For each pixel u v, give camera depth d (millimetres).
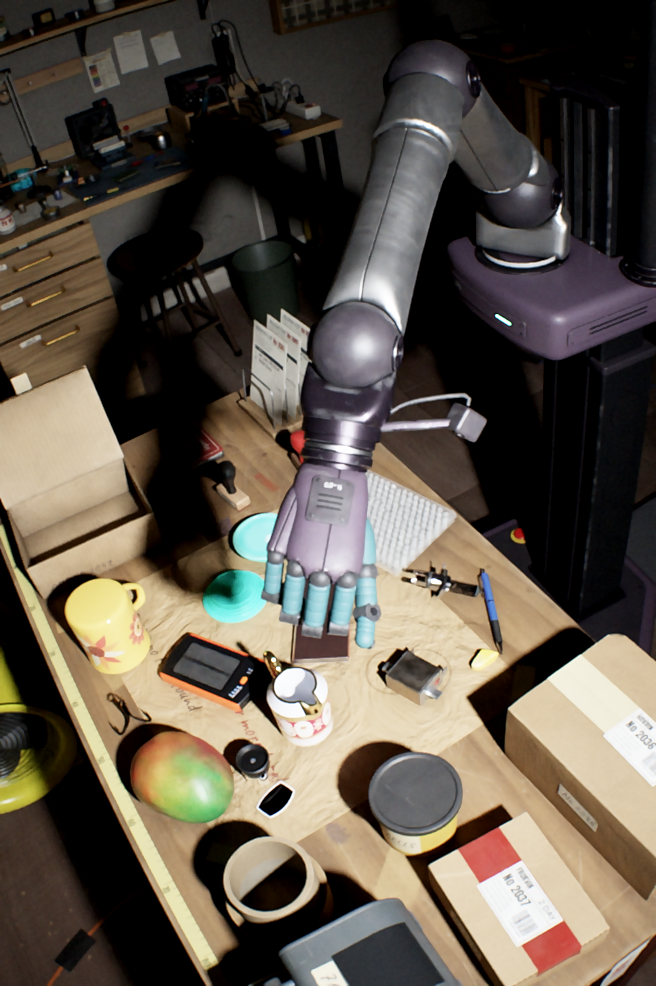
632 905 762
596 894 779
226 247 3454
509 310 1139
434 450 2605
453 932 778
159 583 1196
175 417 2930
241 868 798
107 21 2669
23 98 2687
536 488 2419
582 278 1140
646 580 1804
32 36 2384
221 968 782
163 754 891
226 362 3132
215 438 1419
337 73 3230
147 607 1166
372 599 686
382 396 687
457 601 1094
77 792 1906
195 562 1216
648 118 961
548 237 1160
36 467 1265
